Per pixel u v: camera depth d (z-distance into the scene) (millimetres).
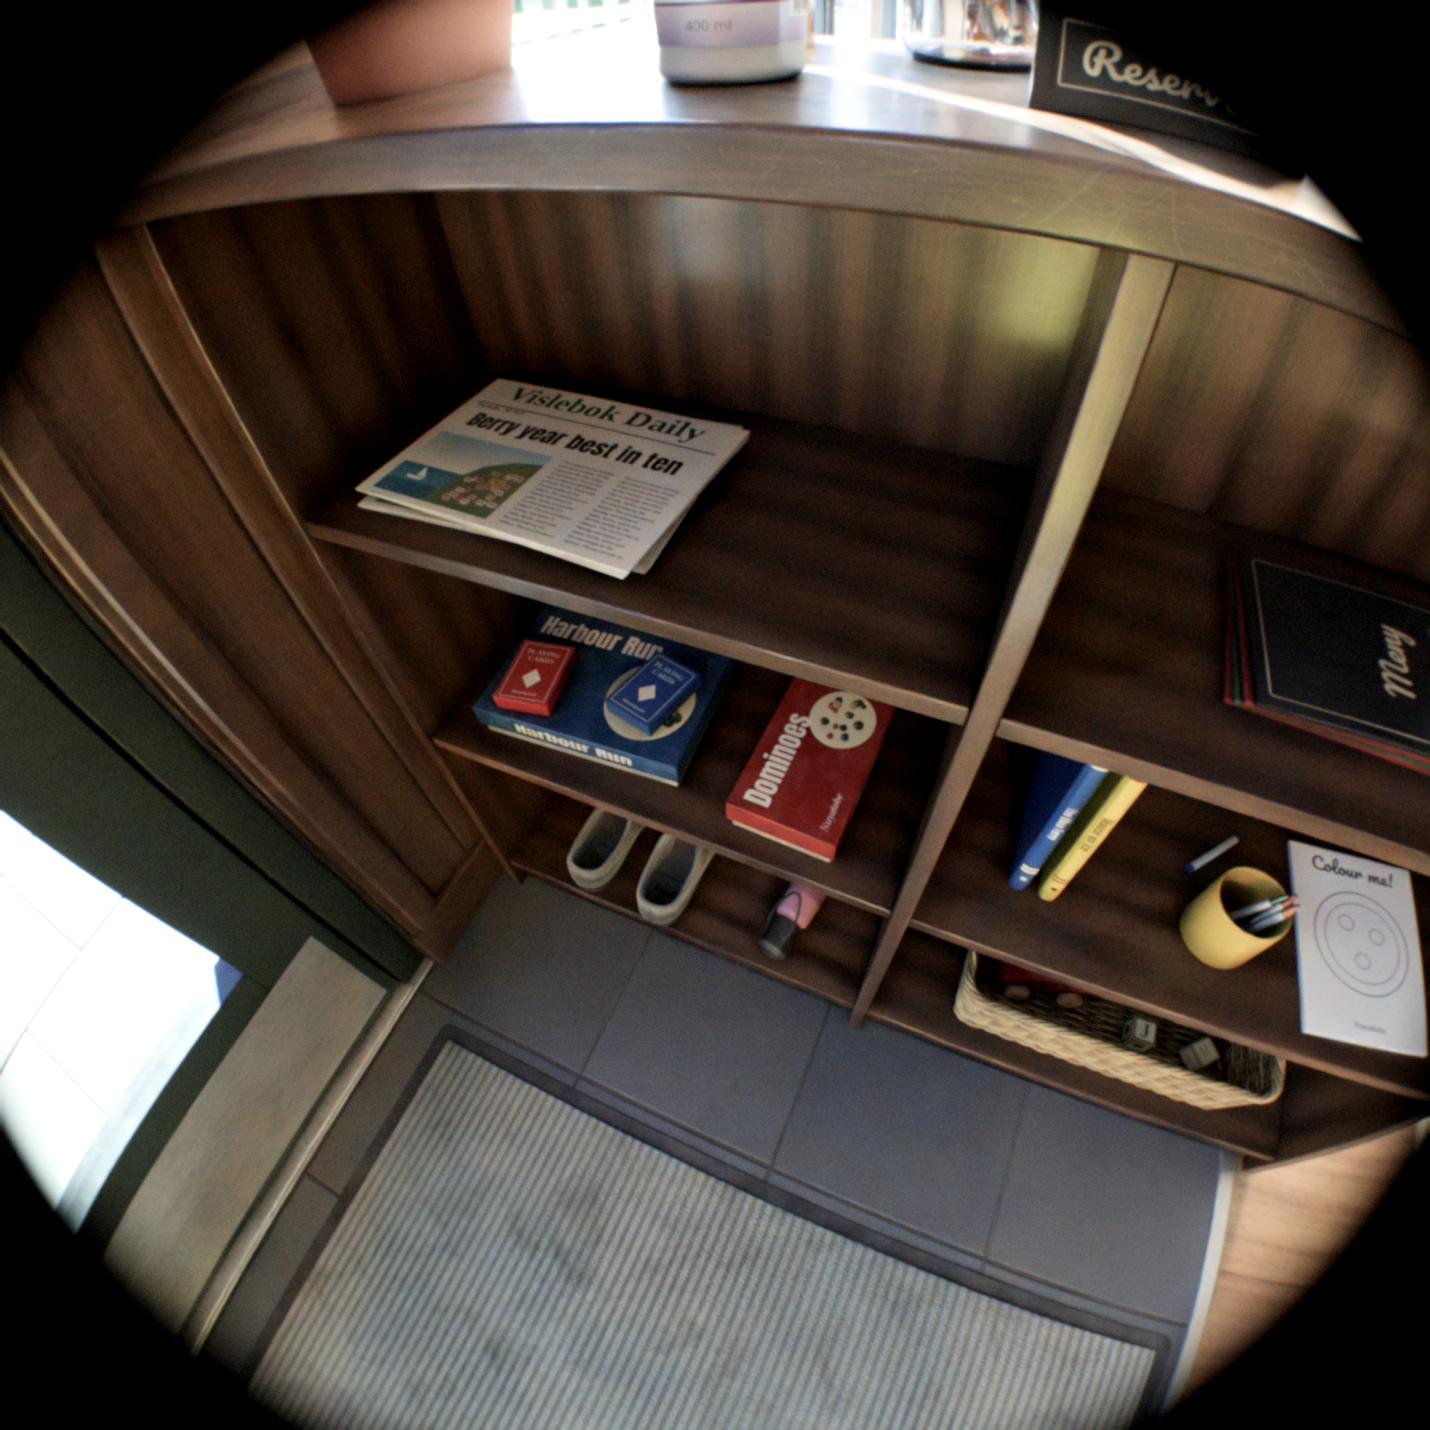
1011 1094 951
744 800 718
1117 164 194
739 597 501
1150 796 748
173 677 568
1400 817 368
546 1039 1031
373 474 626
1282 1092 839
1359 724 385
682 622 489
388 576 707
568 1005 1060
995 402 547
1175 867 697
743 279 554
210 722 615
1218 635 458
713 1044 1017
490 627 892
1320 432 449
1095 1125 917
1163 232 202
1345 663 413
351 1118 969
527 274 626
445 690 847
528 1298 827
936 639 467
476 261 634
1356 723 386
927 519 543
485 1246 864
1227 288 413
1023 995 919
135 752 578
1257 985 619
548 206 565
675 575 518
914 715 830
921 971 977
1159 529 527
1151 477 536
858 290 524
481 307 674
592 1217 884
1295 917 652
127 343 449
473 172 279
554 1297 827
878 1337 785
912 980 970
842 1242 853
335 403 581
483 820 1012
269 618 654
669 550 536
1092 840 586
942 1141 922
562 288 624
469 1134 950
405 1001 1070
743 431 597
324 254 518
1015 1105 942
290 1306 816
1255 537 518
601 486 559
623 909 1058
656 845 1048
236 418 505
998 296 485
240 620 624
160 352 476
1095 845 591
